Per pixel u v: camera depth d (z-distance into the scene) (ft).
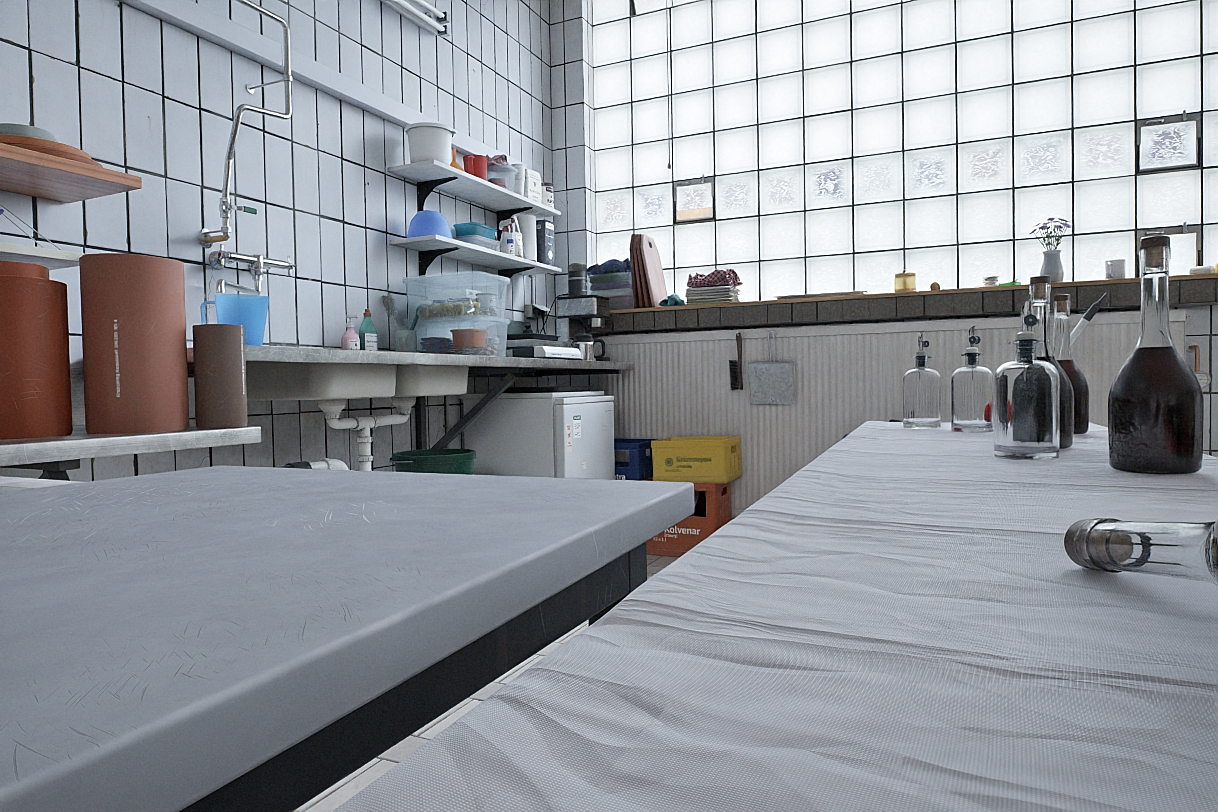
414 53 11.126
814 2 13.111
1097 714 0.834
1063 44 11.575
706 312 13.192
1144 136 11.207
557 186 14.886
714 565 1.515
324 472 2.595
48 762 0.583
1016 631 1.114
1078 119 11.533
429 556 1.281
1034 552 1.612
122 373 5.201
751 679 0.955
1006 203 11.992
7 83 6.313
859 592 1.336
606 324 14.008
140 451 5.037
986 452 3.767
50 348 4.988
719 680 0.954
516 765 0.736
